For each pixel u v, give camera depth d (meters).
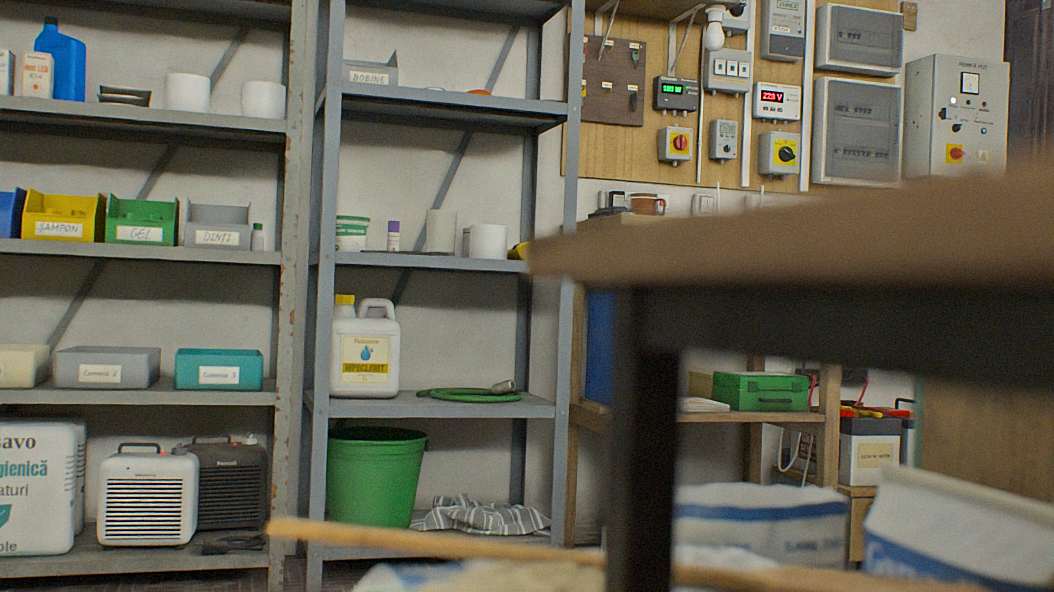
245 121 2.357
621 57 3.041
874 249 0.331
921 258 0.308
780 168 3.143
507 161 2.967
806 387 2.818
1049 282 0.329
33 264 2.589
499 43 2.957
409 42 2.877
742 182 3.169
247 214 2.613
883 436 2.904
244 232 2.394
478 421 2.946
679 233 0.475
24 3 2.578
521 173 2.980
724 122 3.111
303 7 2.392
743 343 0.519
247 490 2.574
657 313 0.625
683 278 0.519
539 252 0.688
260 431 2.761
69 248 2.245
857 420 2.874
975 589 0.968
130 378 2.308
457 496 2.796
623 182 3.078
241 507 2.568
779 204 0.389
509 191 2.970
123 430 2.656
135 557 2.305
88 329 2.629
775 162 3.137
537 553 1.012
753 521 1.301
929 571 1.057
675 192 3.131
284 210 2.382
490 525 2.630
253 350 2.652
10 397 2.212
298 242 2.788
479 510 2.634
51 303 2.602
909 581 0.982
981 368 0.355
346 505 2.545
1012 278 0.340
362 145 2.839
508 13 2.941
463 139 2.916
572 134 2.599
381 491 2.536
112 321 2.646
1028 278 0.334
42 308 2.596
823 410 2.762
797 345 0.470
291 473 2.787
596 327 2.877
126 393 2.283
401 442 2.535
